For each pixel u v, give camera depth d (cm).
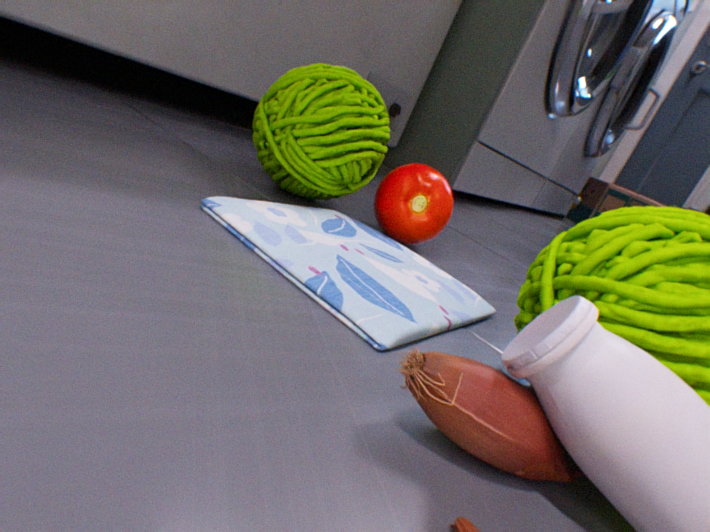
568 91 101.9
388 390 18.6
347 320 22.2
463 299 31.2
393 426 16.6
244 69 56.2
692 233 18.6
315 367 17.9
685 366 16.7
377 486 13.6
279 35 57.6
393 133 88.8
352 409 16.5
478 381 15.4
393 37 74.5
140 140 36.6
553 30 89.5
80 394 12.2
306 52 62.3
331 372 18.1
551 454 16.0
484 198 127.1
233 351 16.6
